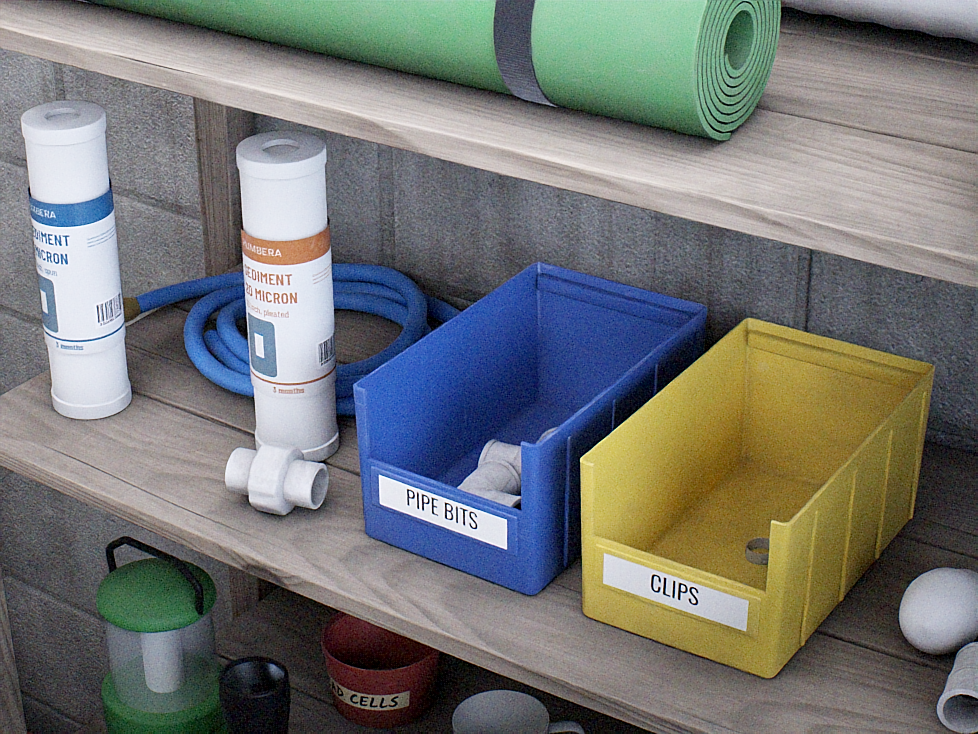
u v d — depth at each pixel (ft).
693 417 4.436
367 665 5.944
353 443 4.928
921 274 3.190
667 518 4.418
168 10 4.316
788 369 4.556
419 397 4.604
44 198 4.904
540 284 4.928
